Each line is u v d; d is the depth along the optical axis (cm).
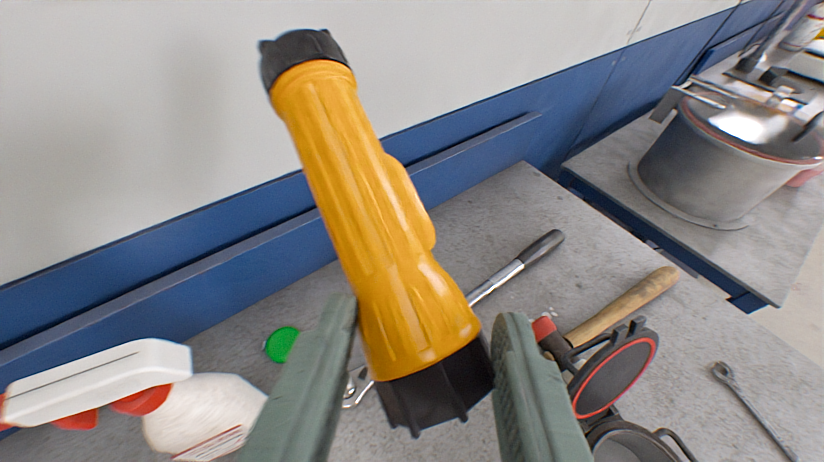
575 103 79.5
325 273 52.0
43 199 26.1
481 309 49.2
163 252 36.3
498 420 11.0
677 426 39.8
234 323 45.8
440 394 11.9
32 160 24.0
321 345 10.4
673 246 76.9
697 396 42.3
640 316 27.8
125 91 24.9
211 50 26.6
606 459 36.6
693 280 54.6
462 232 59.1
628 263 56.3
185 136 29.8
